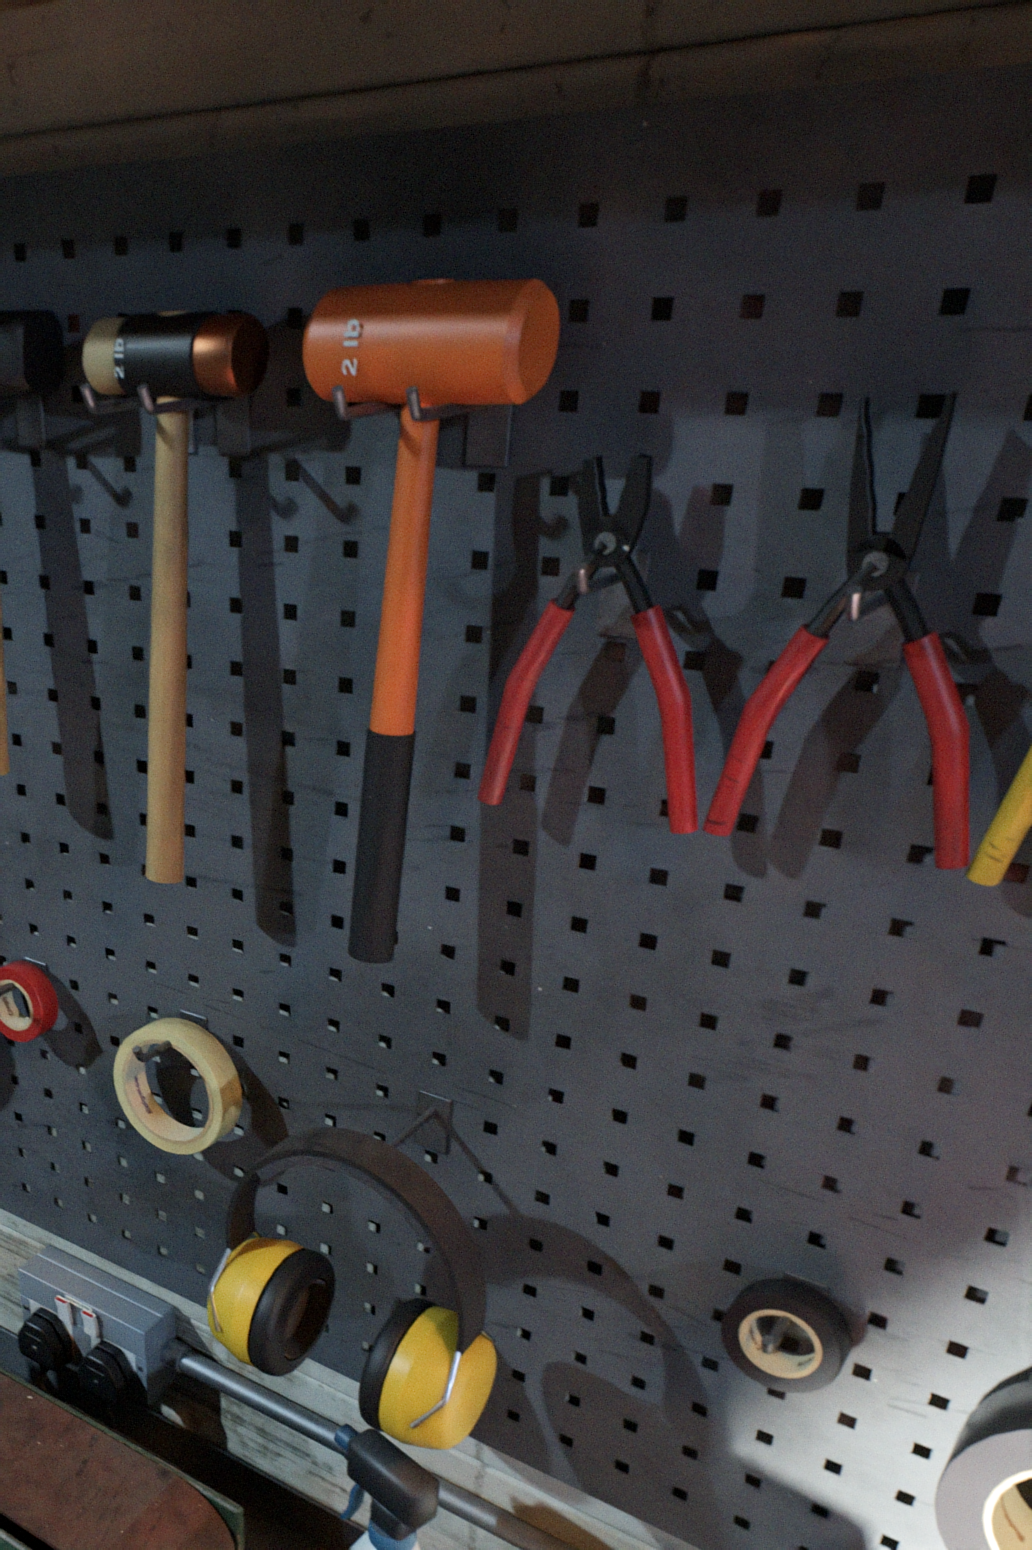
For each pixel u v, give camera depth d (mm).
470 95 659
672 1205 821
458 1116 897
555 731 742
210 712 887
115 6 753
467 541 729
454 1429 843
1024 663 593
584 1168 851
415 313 642
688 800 681
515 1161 882
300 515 786
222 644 858
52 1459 1025
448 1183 926
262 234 730
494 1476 1055
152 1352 1210
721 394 624
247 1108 1021
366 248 698
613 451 663
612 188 617
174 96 753
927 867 652
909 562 584
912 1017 686
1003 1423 693
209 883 950
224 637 855
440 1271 965
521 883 795
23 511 916
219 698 878
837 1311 766
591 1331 901
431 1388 832
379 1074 925
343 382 678
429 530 701
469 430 701
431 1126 912
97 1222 1204
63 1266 1274
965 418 570
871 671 632
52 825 1027
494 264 662
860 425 572
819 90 555
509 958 821
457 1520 1104
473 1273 817
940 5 540
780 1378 786
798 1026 725
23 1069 1178
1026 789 586
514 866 793
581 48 623
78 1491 998
